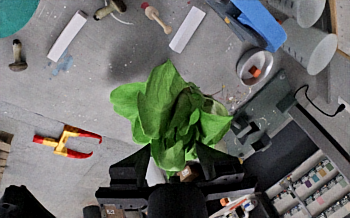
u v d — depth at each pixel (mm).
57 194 2202
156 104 223
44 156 1660
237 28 376
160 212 138
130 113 297
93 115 439
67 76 350
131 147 2022
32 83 328
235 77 522
